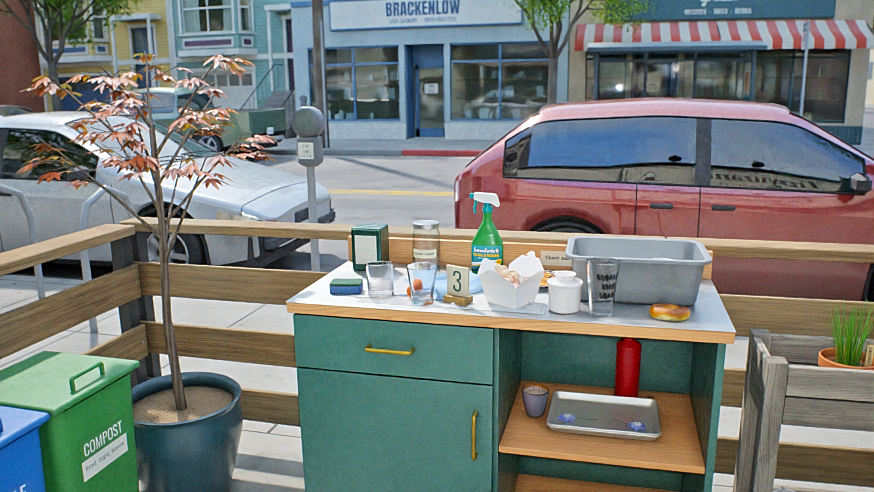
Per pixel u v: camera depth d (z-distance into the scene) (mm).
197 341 2856
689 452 1922
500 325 1873
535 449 1958
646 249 2137
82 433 1893
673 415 2144
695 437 2005
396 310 1940
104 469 1991
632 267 1913
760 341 2124
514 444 1988
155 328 2896
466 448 1982
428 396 1975
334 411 2065
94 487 1953
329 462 2110
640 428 2039
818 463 2329
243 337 2794
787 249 2193
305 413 2093
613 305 1945
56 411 1776
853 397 1896
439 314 1910
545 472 2489
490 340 1891
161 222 2280
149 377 2980
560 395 2258
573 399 2245
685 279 1889
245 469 2727
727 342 1731
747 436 2236
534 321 1846
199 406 2490
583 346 2350
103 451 1981
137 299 2859
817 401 1923
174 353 2409
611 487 2410
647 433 1973
